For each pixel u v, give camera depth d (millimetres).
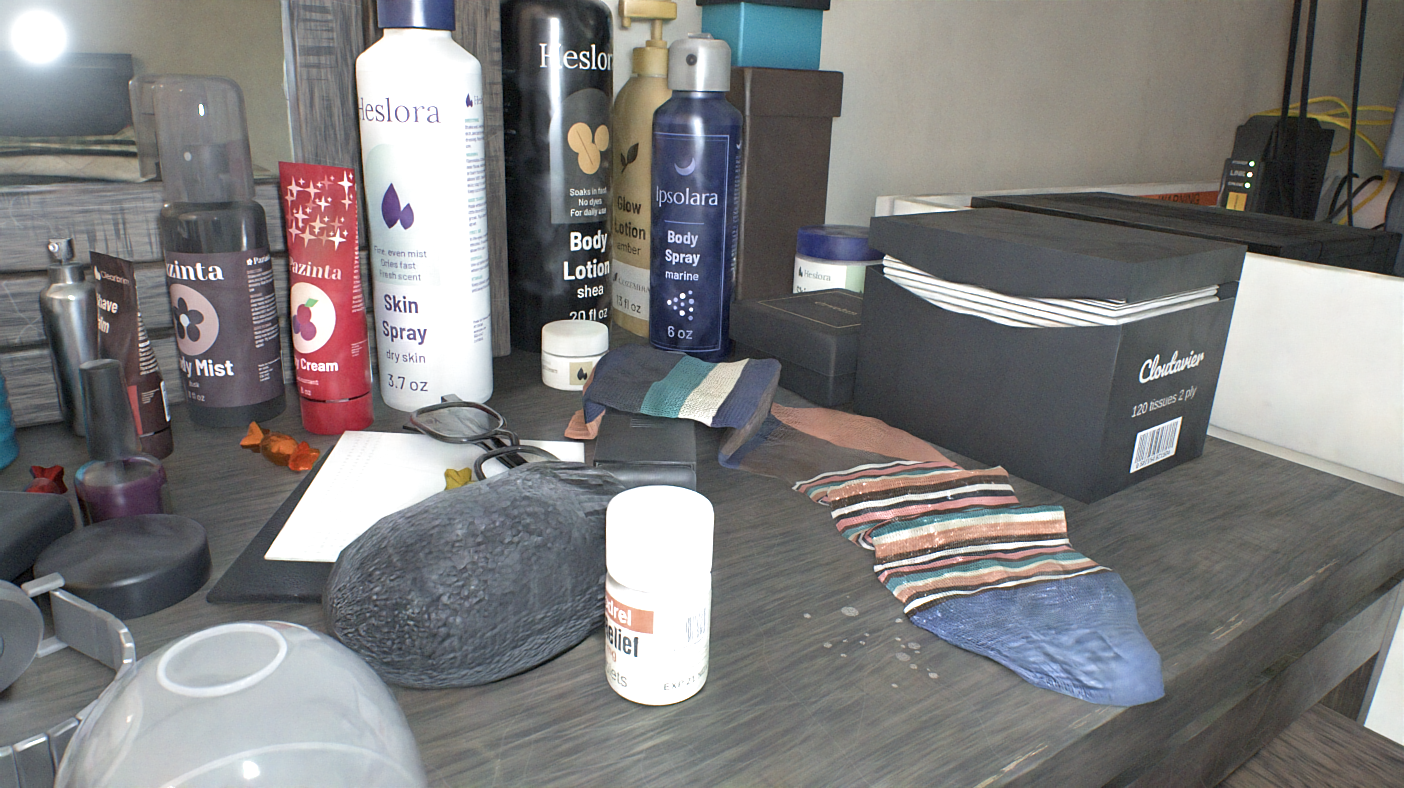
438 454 428
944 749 257
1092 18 980
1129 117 1071
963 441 466
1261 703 341
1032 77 949
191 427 468
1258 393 584
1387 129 1523
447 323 486
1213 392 467
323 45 503
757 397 450
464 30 527
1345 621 379
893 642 307
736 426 431
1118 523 398
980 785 244
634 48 617
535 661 277
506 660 265
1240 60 1182
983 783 244
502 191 568
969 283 446
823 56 783
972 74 896
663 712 268
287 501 382
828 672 290
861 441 465
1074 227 480
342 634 256
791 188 689
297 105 506
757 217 678
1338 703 443
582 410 492
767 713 270
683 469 386
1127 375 403
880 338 498
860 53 806
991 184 959
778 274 705
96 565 307
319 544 339
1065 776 265
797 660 295
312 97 507
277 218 514
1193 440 468
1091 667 286
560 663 289
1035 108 966
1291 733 441
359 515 363
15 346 452
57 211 453
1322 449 558
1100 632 305
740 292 689
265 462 429
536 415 502
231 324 452
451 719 262
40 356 451
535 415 502
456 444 442
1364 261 688
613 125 650
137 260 480
